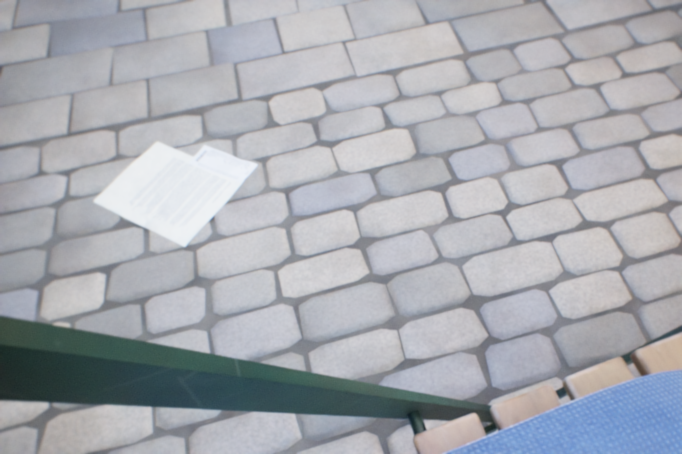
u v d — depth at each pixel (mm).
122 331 761
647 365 221
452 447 207
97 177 910
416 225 843
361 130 952
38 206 890
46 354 72
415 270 807
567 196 872
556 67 1034
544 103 975
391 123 967
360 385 162
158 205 876
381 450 674
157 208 873
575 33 1079
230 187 892
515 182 880
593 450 168
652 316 751
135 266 816
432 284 788
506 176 888
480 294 783
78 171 921
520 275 792
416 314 769
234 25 1126
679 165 901
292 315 770
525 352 730
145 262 819
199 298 789
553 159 912
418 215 850
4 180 916
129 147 946
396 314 771
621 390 185
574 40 1064
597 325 749
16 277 811
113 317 773
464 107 976
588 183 879
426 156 924
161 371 91
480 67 1032
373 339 744
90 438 687
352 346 740
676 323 745
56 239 855
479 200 863
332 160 917
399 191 878
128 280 803
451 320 758
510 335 747
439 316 763
